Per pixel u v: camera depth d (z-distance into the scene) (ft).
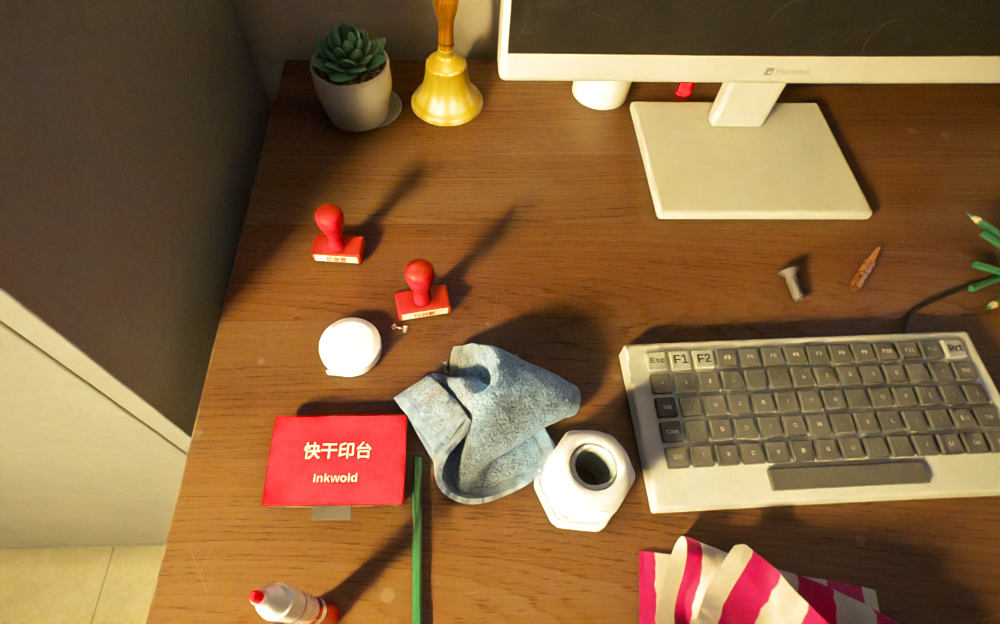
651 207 1.879
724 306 1.682
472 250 1.770
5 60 1.026
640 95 2.176
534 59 1.643
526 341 1.607
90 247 1.255
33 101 1.091
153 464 1.951
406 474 1.406
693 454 1.381
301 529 1.333
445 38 1.878
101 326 1.292
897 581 1.302
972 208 1.908
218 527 1.331
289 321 1.625
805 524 1.362
